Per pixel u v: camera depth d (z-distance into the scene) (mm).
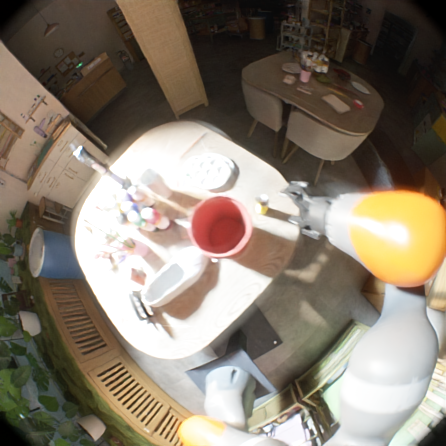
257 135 1616
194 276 566
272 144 1560
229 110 1781
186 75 1348
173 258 600
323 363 905
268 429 629
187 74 1341
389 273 126
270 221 626
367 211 166
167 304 607
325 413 549
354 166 1358
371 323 958
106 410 514
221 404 370
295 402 694
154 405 884
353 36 1258
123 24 1847
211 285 602
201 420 251
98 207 767
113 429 437
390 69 1795
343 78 762
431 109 643
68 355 678
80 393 562
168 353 550
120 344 1278
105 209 763
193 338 557
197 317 578
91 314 1284
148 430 536
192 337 558
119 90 2412
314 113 728
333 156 935
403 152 1265
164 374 1147
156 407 834
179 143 800
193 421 248
